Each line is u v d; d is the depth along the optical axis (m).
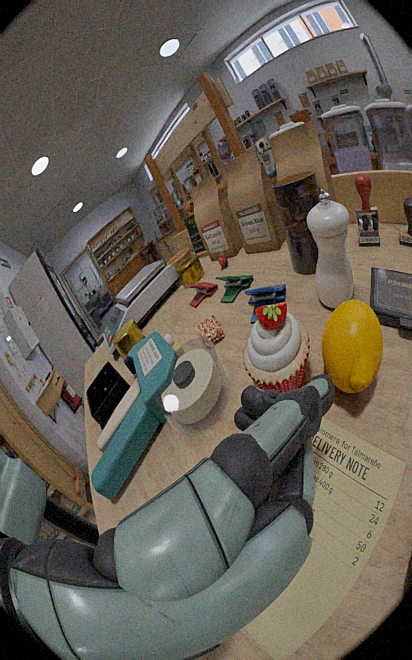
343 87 0.724
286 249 0.342
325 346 0.115
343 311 0.102
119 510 0.145
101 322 6.097
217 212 0.423
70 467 1.138
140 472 0.176
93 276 7.262
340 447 0.091
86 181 2.765
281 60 1.021
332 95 0.874
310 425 0.052
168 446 0.187
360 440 0.081
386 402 0.079
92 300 6.753
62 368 1.870
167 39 0.862
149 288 0.484
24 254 2.402
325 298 0.179
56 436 1.106
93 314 5.849
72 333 1.950
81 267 6.838
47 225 2.628
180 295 0.494
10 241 1.619
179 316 0.406
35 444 0.853
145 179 4.691
